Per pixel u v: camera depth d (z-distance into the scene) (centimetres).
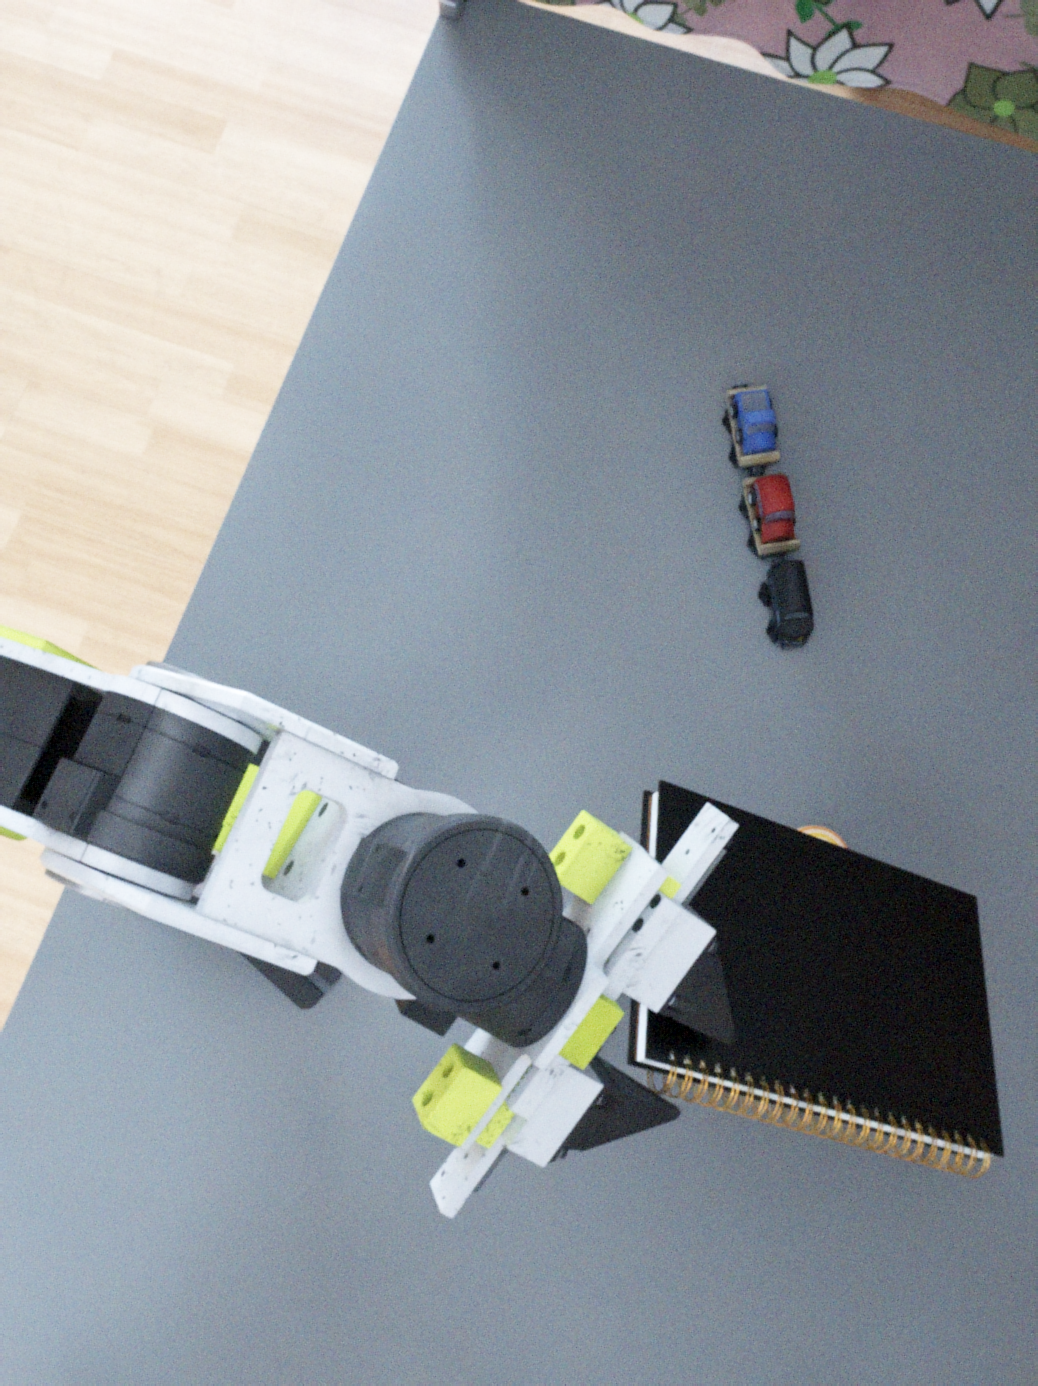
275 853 45.0
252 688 93.0
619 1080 52.4
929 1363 82.3
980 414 98.5
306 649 93.8
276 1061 86.7
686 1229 84.2
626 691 93.1
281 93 192.6
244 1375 82.0
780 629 90.8
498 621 94.3
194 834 41.7
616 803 91.0
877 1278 83.5
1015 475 97.3
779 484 91.9
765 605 93.7
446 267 101.5
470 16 107.2
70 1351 82.3
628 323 100.3
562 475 97.2
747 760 91.8
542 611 94.5
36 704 44.1
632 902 48.3
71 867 40.2
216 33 195.1
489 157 103.9
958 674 93.5
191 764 41.3
